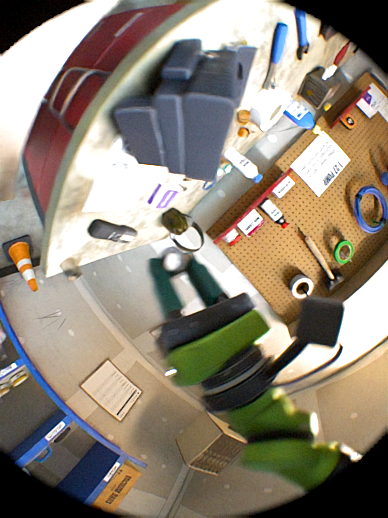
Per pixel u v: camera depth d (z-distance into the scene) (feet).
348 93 0.856
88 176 0.659
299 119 1.066
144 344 4.136
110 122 0.492
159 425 2.803
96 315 4.269
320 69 0.635
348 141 1.234
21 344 2.099
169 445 2.378
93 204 0.831
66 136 0.698
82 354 3.142
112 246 1.520
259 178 1.526
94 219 0.975
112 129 0.532
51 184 0.858
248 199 2.187
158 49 0.279
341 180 1.497
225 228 2.435
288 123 1.640
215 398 0.248
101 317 4.347
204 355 0.298
